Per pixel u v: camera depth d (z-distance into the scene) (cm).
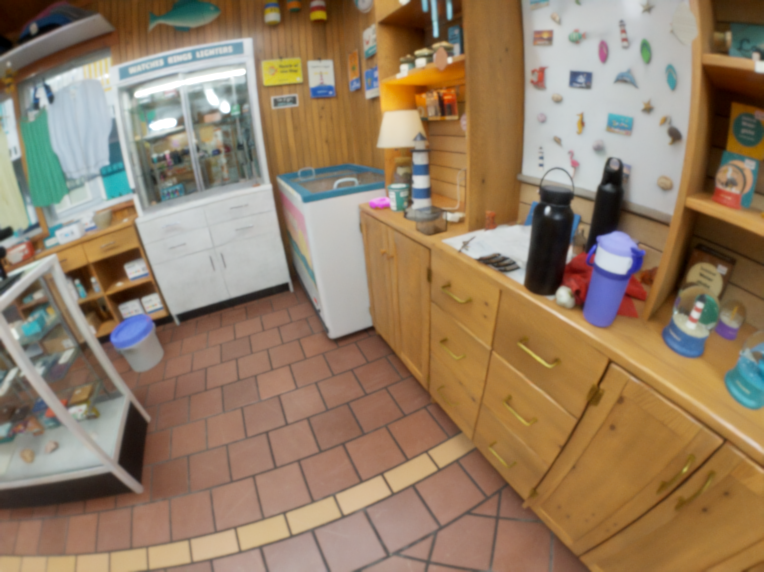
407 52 119.1
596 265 47.8
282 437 117.0
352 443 115.0
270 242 206.5
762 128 27.2
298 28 175.2
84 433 64.4
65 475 61.1
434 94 117.7
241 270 203.5
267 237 203.9
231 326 192.6
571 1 56.2
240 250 197.7
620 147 63.9
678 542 30.6
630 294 57.6
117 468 74.2
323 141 224.1
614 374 45.9
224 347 172.4
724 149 40.0
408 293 120.3
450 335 98.1
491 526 79.4
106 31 105.3
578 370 53.8
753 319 40.7
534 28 71.0
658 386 37.4
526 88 83.9
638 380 41.6
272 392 140.7
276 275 218.5
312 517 85.6
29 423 67.6
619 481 46.2
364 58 177.9
